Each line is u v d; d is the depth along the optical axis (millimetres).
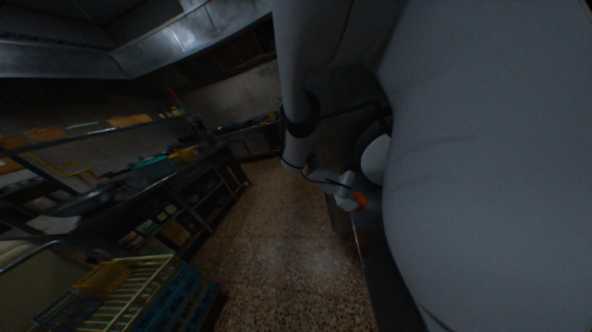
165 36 2352
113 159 3163
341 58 123
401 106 87
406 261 54
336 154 812
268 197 2178
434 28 81
